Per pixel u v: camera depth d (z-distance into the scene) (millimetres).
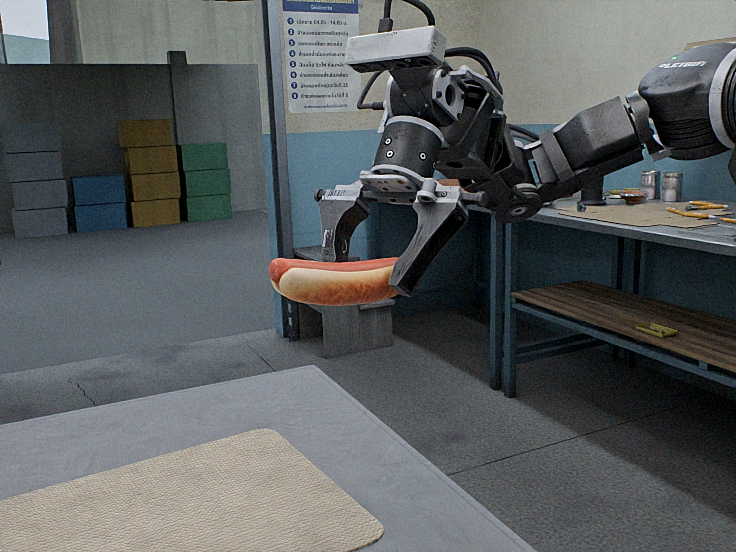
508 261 2755
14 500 852
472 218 4189
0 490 883
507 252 2753
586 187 2672
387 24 608
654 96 724
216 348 3649
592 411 2725
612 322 2330
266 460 930
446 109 637
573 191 807
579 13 3254
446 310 4204
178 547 745
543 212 2546
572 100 3370
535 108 3620
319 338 3754
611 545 1885
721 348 2044
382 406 2843
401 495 838
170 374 3293
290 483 869
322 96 3619
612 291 2726
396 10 3714
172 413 1100
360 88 3705
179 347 3687
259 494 846
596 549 1870
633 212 2447
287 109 3549
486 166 719
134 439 1014
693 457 2341
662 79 726
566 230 3529
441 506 812
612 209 2539
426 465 908
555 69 3448
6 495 871
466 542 742
